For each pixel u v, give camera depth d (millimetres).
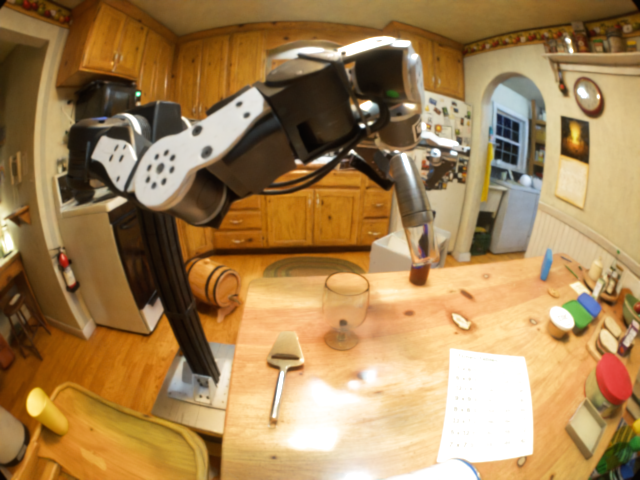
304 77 146
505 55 1173
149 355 1150
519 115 2601
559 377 278
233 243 2322
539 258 855
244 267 2243
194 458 220
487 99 1721
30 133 452
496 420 261
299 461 251
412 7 1211
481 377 368
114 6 475
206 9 1192
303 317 574
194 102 1980
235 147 155
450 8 1029
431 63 1787
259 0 1232
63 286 911
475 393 335
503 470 151
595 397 134
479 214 2841
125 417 239
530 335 442
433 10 1160
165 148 155
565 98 741
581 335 358
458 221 2374
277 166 200
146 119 300
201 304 1696
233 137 150
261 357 451
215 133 152
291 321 559
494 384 341
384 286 701
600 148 562
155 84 1547
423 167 2097
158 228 401
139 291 1191
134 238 1173
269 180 211
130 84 1255
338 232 2412
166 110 329
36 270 796
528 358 375
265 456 254
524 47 900
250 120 151
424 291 673
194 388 559
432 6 1097
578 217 889
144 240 410
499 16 802
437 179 316
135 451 183
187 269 1541
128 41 888
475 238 2465
